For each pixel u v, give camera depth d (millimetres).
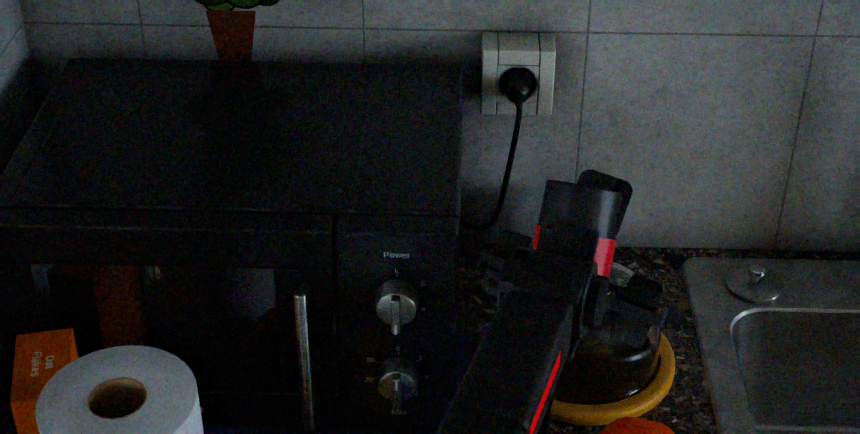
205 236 1137
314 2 1392
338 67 1386
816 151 1473
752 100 1439
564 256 940
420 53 1422
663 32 1395
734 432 1285
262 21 1407
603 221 989
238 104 1317
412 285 1156
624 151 1483
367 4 1390
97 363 1025
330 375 1225
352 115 1298
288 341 1202
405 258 1142
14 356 1126
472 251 1550
